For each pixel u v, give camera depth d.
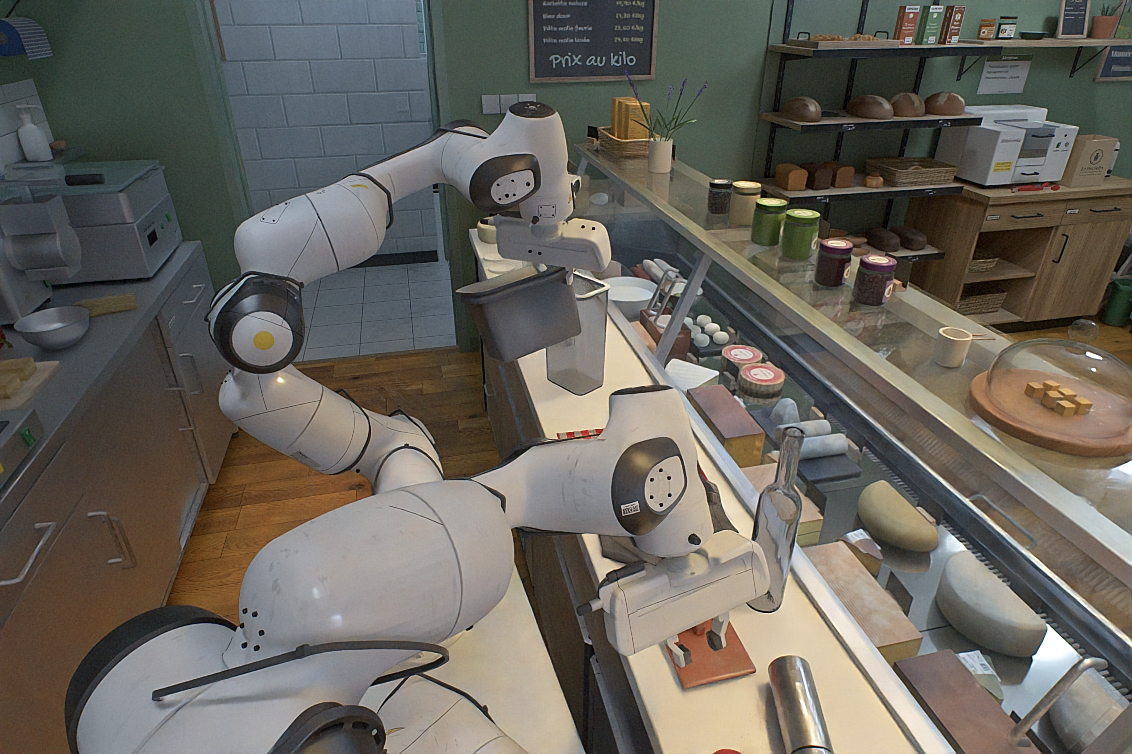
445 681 1.122
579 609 0.719
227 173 3.083
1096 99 3.960
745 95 3.468
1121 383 3.467
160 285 2.248
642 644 0.731
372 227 0.910
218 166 3.061
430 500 0.458
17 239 1.906
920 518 1.442
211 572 2.327
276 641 0.375
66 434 1.533
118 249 2.206
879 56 3.089
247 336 0.810
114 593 1.671
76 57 2.756
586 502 0.639
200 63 2.863
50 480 1.450
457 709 0.661
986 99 3.795
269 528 2.521
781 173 3.464
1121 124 4.082
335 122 4.497
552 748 1.021
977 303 3.885
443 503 0.459
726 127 3.523
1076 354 3.751
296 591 0.375
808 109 3.199
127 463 1.872
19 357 1.796
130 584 1.810
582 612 0.718
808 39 3.103
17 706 1.260
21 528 1.331
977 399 0.917
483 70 3.129
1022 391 0.934
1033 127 3.553
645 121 2.357
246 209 3.238
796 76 3.472
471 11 3.006
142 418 2.052
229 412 0.895
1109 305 4.058
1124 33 3.792
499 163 0.961
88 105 2.841
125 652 0.398
